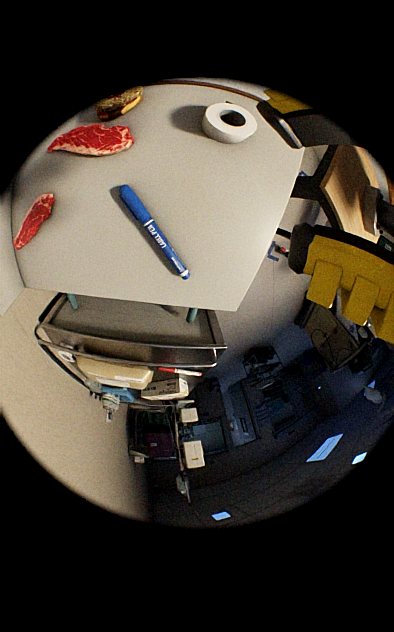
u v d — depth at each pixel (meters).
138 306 0.318
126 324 0.265
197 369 0.342
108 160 0.061
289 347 2.827
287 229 0.962
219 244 0.153
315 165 0.465
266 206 0.123
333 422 1.659
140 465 0.798
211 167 0.091
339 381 2.803
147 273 0.163
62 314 0.213
